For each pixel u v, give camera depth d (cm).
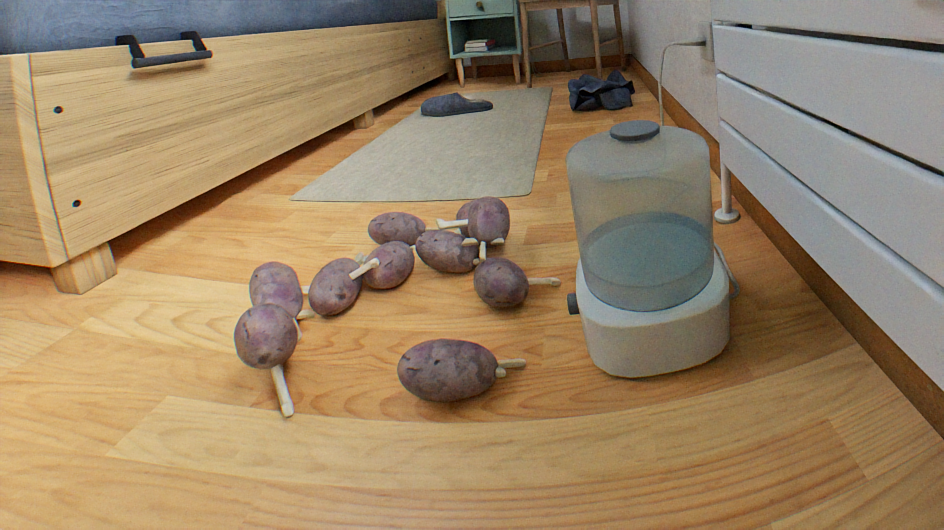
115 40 37.9
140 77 40.2
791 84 35.2
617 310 32.6
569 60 242.0
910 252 19.4
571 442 23.5
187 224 46.7
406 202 70.2
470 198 73.7
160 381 18.9
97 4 35.0
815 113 31.3
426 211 67.2
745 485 18.9
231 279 36.6
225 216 52.5
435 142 108.5
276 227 52.9
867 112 24.4
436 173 85.2
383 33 140.7
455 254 47.2
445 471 19.4
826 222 29.1
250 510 12.4
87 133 30.0
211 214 52.0
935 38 18.5
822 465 19.5
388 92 139.3
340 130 118.3
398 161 91.6
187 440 15.2
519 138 113.1
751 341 35.1
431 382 24.6
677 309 32.3
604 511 17.5
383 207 67.0
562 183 82.4
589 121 131.0
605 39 247.4
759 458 21.1
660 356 31.0
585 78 173.9
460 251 47.9
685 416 26.2
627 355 30.7
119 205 32.4
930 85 18.9
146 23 44.2
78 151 28.2
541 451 22.4
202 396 19.3
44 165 23.7
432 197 72.5
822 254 29.5
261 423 19.0
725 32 52.4
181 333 25.1
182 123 47.5
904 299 19.3
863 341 30.9
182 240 41.8
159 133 42.2
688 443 23.3
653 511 17.4
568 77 218.9
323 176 77.5
